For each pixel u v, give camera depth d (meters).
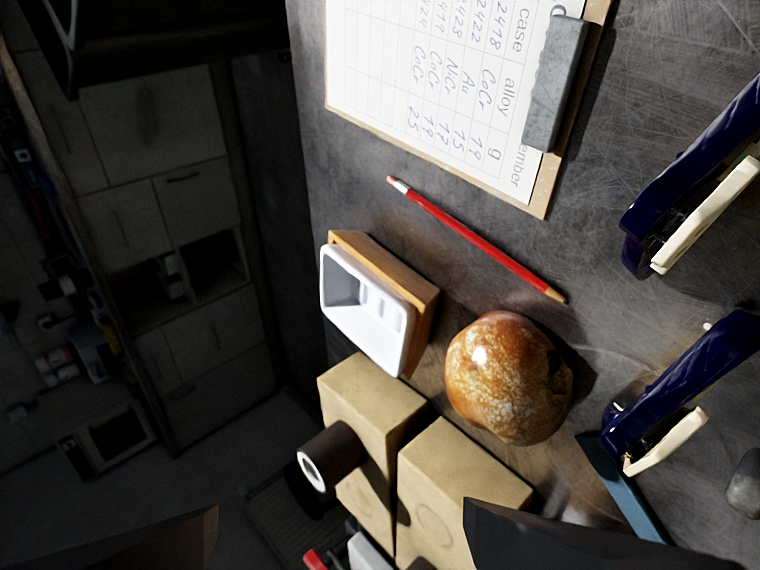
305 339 3.000
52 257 2.587
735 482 0.149
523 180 0.301
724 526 0.296
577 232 0.291
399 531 0.529
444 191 0.361
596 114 0.255
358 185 0.439
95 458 2.809
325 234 0.518
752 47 0.197
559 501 0.405
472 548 0.144
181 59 1.307
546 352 0.325
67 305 2.805
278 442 3.103
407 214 0.404
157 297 2.797
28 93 1.818
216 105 2.335
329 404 0.532
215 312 2.810
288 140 2.208
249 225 2.810
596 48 0.239
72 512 2.726
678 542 0.328
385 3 0.326
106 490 2.835
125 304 2.744
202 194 2.465
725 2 0.198
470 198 0.345
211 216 2.550
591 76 0.249
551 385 0.328
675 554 0.089
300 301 2.825
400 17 0.321
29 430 2.939
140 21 1.039
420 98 0.337
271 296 3.139
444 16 0.296
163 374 2.725
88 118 1.983
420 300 0.380
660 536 0.330
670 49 0.218
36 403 2.904
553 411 0.322
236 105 2.450
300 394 3.430
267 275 3.046
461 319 0.406
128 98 2.056
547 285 0.318
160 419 2.803
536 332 0.330
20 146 2.016
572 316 0.319
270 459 2.998
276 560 2.494
